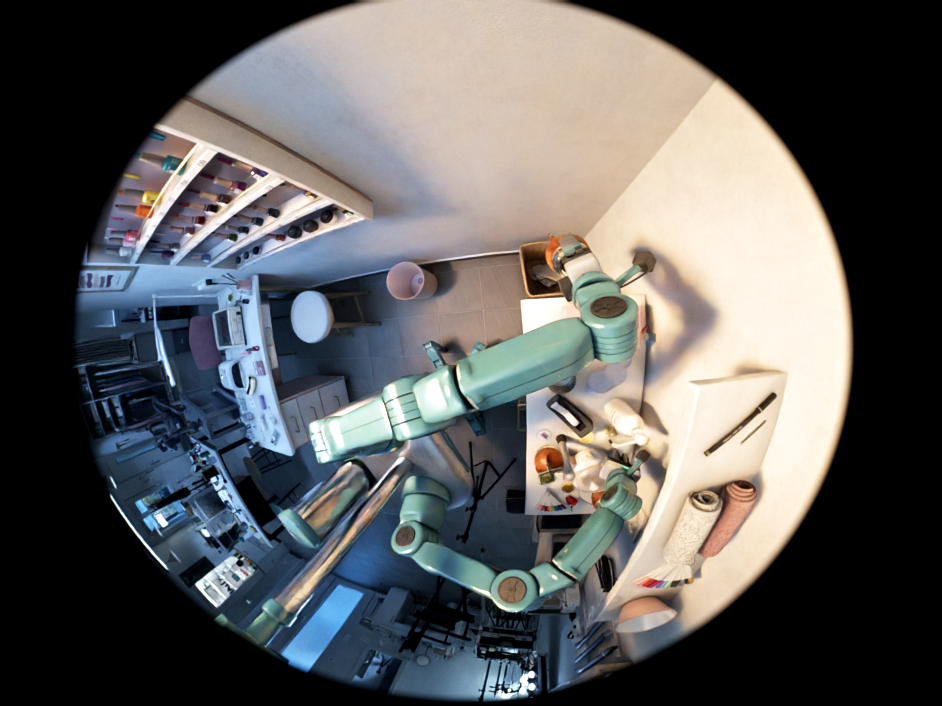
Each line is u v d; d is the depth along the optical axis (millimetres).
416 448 650
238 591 1867
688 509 198
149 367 3163
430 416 290
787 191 113
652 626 215
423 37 138
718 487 205
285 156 295
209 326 1391
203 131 146
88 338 1109
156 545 1993
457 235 1017
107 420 2004
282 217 459
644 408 615
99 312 1996
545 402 686
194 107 116
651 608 216
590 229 957
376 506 469
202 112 130
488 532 1866
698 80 129
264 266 980
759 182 148
